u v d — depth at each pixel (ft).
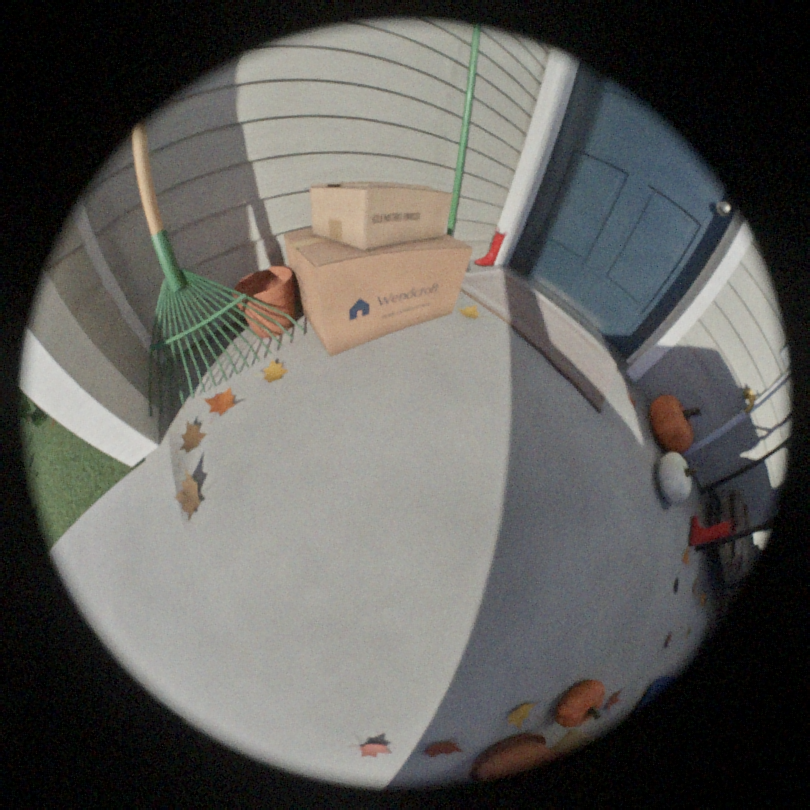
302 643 0.591
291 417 1.269
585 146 1.007
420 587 0.855
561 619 0.714
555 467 1.304
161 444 0.964
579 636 0.613
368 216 0.924
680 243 0.855
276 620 0.634
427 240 1.384
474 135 1.278
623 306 2.142
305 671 0.489
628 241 1.543
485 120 1.086
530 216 2.553
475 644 0.672
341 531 0.968
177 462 0.942
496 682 0.504
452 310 2.050
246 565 0.761
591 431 1.528
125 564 0.411
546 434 1.446
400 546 0.966
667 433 1.384
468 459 1.274
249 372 1.406
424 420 1.384
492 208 2.492
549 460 1.329
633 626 0.526
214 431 1.119
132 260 0.575
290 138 0.726
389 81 0.510
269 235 1.337
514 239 2.982
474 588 0.863
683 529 0.957
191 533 0.751
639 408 1.871
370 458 1.206
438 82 0.578
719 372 0.882
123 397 0.671
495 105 0.875
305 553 0.873
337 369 1.517
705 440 1.216
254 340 1.588
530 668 0.535
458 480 1.196
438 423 1.385
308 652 0.566
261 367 1.444
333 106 0.614
